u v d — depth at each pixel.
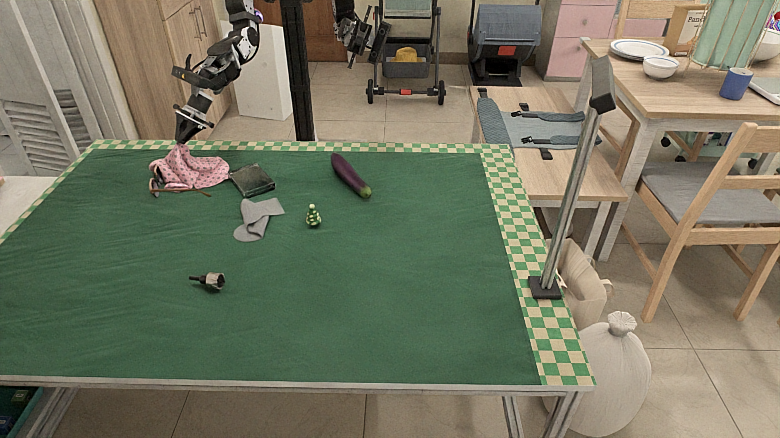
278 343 0.935
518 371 0.888
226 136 3.046
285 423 1.546
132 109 2.626
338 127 3.150
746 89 1.836
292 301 1.020
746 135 1.355
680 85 1.858
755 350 1.779
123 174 1.403
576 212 2.442
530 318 0.989
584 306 1.614
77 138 2.551
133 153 1.498
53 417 1.323
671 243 1.693
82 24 2.236
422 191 1.344
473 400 1.615
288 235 1.191
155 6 2.293
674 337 1.825
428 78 3.813
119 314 0.988
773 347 1.788
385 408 1.590
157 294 1.033
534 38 3.235
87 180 1.378
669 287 2.032
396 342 0.938
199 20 2.733
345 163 1.375
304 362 0.901
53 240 1.169
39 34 2.217
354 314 0.993
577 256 1.819
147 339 0.939
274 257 1.127
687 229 1.630
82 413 1.565
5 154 2.861
